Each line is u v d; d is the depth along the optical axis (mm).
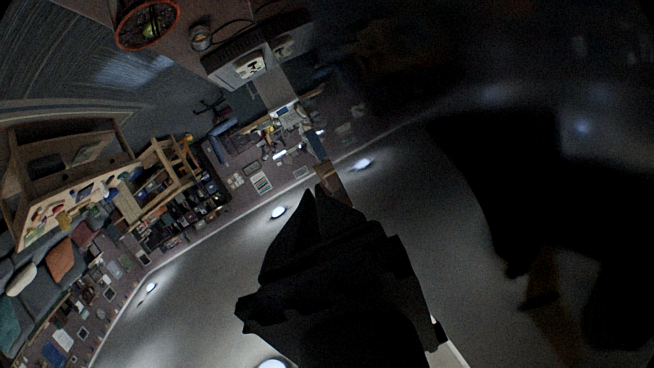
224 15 373
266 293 83
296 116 2023
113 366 2042
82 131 953
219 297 2945
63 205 640
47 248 928
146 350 2296
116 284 4509
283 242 110
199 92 2170
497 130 50
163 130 2506
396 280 75
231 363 1721
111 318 3670
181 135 3493
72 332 2196
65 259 1136
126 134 1681
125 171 1261
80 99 698
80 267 1418
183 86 1728
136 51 801
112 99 1003
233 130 5117
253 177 5943
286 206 5051
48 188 515
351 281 81
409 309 82
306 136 1898
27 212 363
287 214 4589
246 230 4967
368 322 76
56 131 667
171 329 2628
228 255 4194
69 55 399
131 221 2648
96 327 3012
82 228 1423
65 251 1142
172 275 4771
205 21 353
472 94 53
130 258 5630
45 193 489
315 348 73
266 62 724
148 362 2017
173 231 5577
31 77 255
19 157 328
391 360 60
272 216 4809
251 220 5429
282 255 99
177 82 1562
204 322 2515
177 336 2415
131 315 3706
